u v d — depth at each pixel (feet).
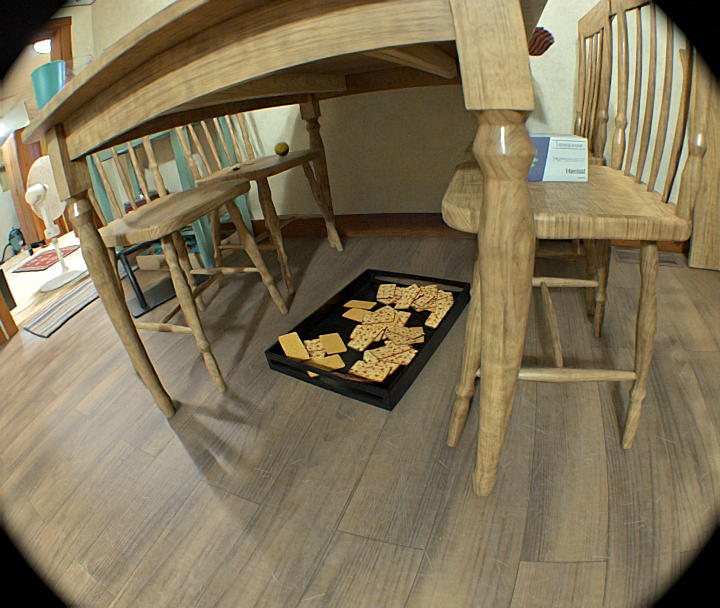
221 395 2.942
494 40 0.776
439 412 2.484
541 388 2.480
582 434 2.033
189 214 2.483
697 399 1.903
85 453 2.379
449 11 0.815
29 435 2.539
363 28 0.925
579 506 1.603
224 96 2.304
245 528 1.840
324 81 3.613
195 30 1.027
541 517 1.623
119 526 1.788
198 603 1.370
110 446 2.461
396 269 4.530
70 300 5.615
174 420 2.714
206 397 2.937
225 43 1.072
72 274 6.986
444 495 1.904
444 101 4.266
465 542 1.611
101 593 1.296
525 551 1.472
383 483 2.050
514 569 1.398
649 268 1.407
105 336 4.164
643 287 1.476
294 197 5.778
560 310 3.270
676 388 2.074
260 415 2.693
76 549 1.548
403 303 3.592
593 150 2.622
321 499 1.999
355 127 4.862
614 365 2.486
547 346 2.866
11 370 3.709
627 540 1.297
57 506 1.848
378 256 4.950
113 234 2.414
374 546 1.683
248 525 1.859
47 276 7.892
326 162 5.289
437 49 2.378
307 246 5.689
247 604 1.393
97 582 1.361
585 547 1.370
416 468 2.110
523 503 1.735
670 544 1.139
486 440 1.580
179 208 2.603
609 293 3.364
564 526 1.527
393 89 4.044
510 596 1.268
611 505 1.529
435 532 1.703
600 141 2.358
